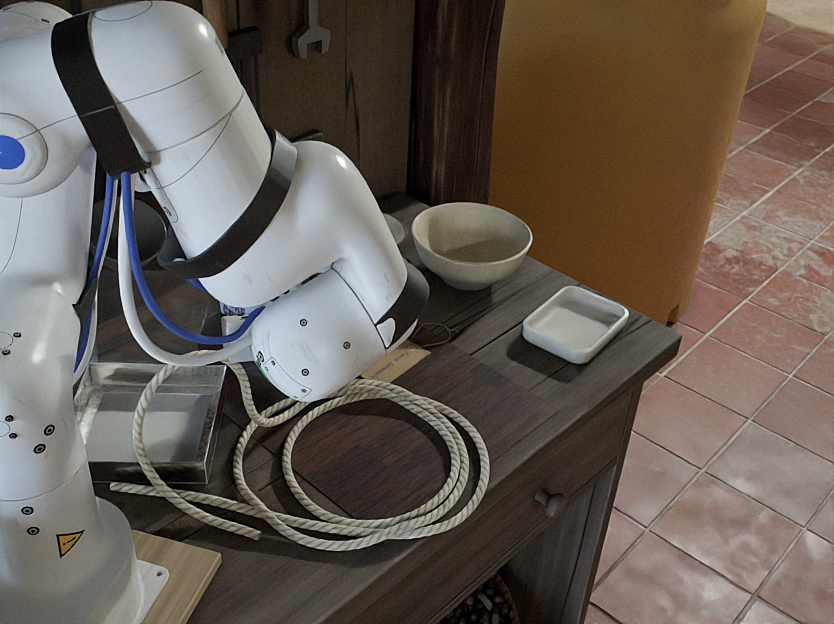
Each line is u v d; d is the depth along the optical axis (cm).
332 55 123.7
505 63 207.4
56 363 64.1
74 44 49.9
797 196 336.5
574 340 115.2
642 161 218.9
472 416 103.2
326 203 58.8
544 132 213.3
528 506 111.5
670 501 209.8
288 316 63.4
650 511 206.9
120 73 50.0
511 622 147.6
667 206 230.7
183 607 79.3
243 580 83.6
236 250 57.1
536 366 111.3
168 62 50.4
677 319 266.9
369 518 90.3
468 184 150.4
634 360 113.3
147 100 50.9
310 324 63.2
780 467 220.8
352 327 64.2
